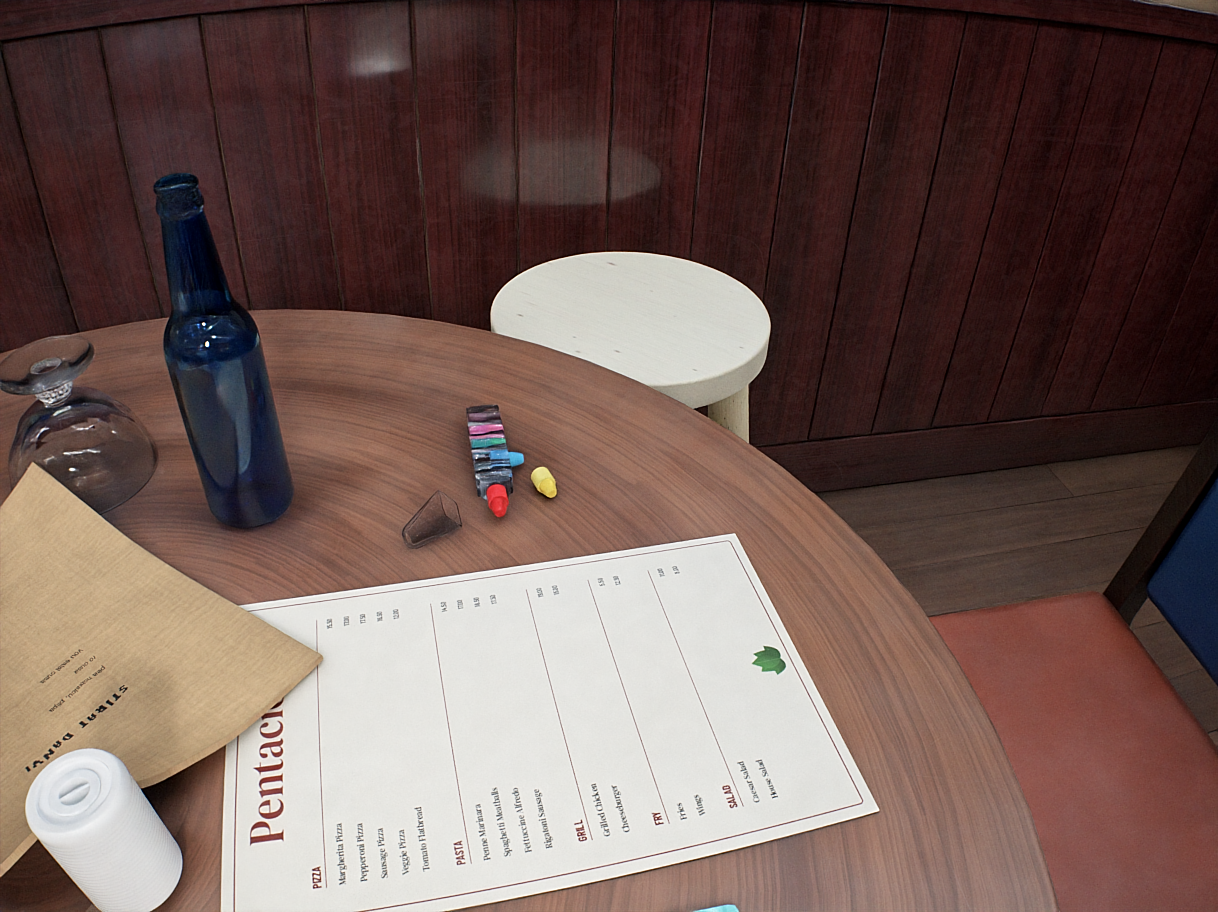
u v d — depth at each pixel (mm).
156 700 460
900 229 1479
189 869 390
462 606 536
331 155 1188
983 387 1756
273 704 464
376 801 428
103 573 533
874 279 1532
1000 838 426
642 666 507
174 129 1106
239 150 1149
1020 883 406
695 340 1087
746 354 1067
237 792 424
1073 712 825
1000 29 1283
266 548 569
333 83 1127
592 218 1344
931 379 1710
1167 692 845
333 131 1167
